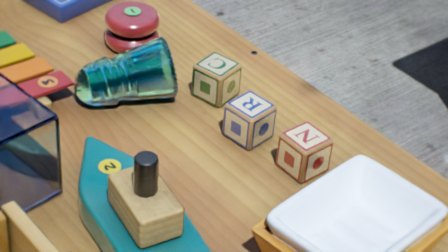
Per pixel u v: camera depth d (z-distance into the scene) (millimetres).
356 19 2460
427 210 677
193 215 718
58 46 897
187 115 822
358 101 2156
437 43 2389
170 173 756
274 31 2383
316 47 2334
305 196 671
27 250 423
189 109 829
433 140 2054
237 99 787
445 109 2153
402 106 2151
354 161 707
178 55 899
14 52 846
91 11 955
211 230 706
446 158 2005
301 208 669
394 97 2179
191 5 979
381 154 795
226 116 786
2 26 919
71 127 796
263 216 722
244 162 774
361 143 806
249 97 791
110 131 796
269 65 896
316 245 665
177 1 983
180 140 792
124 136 791
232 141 796
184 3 981
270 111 780
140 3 903
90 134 790
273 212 652
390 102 2161
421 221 679
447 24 2470
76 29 925
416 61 2312
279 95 856
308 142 746
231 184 750
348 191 704
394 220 693
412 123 2100
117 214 667
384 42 2375
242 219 718
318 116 834
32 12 945
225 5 2474
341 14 2476
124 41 883
